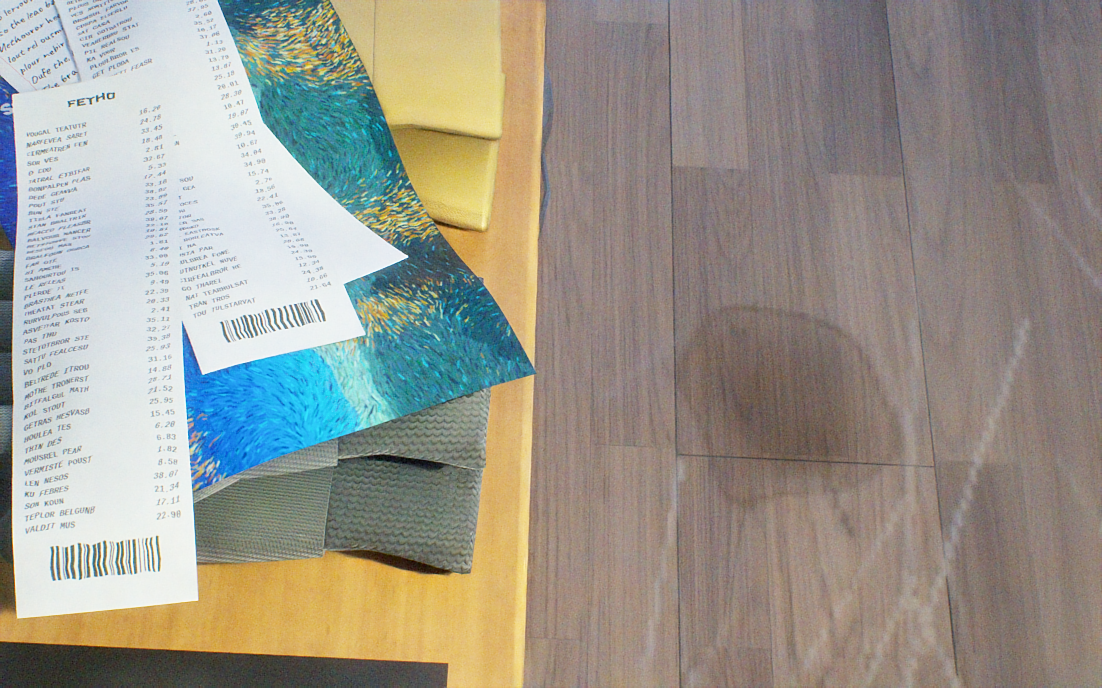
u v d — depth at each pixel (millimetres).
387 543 859
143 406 847
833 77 2314
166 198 921
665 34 2346
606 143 2243
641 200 2196
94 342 863
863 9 2380
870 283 2138
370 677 835
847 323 2106
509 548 875
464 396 867
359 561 869
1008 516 1972
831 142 2254
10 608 850
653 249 2156
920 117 2281
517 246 975
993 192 2219
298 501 859
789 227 2180
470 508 865
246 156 943
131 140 942
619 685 1852
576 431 2015
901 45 2347
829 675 1864
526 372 877
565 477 1983
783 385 2056
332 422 853
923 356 2084
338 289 890
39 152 942
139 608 852
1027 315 2119
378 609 856
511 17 1066
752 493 1979
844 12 2376
